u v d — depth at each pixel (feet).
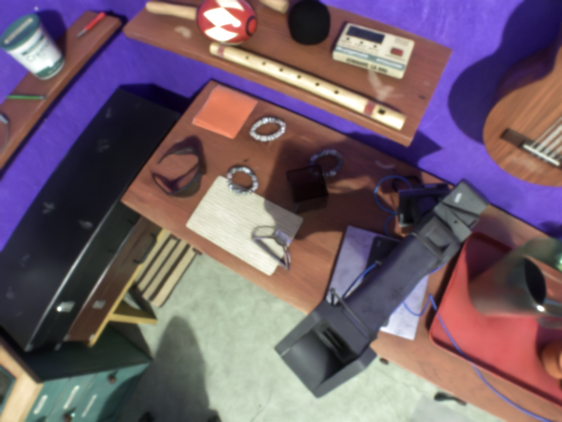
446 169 2.474
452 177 2.517
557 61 0.991
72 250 2.842
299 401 4.434
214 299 5.016
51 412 2.803
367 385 4.413
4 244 3.110
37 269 2.818
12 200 2.999
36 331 2.640
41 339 2.736
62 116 3.115
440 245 1.484
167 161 2.823
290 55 1.613
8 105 2.431
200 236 2.570
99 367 3.469
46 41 2.223
